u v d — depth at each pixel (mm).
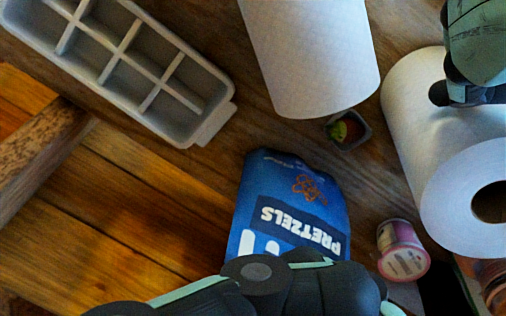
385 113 517
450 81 254
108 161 801
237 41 536
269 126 593
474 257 378
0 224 545
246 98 575
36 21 547
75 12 504
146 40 546
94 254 639
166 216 785
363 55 427
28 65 584
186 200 852
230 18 523
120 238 688
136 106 571
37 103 794
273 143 606
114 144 842
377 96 554
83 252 630
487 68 217
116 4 527
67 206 670
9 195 486
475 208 373
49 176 691
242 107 582
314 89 427
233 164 631
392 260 602
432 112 394
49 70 584
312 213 530
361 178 620
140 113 564
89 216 682
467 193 346
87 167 755
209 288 113
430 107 402
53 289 564
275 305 113
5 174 464
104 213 704
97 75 560
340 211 566
